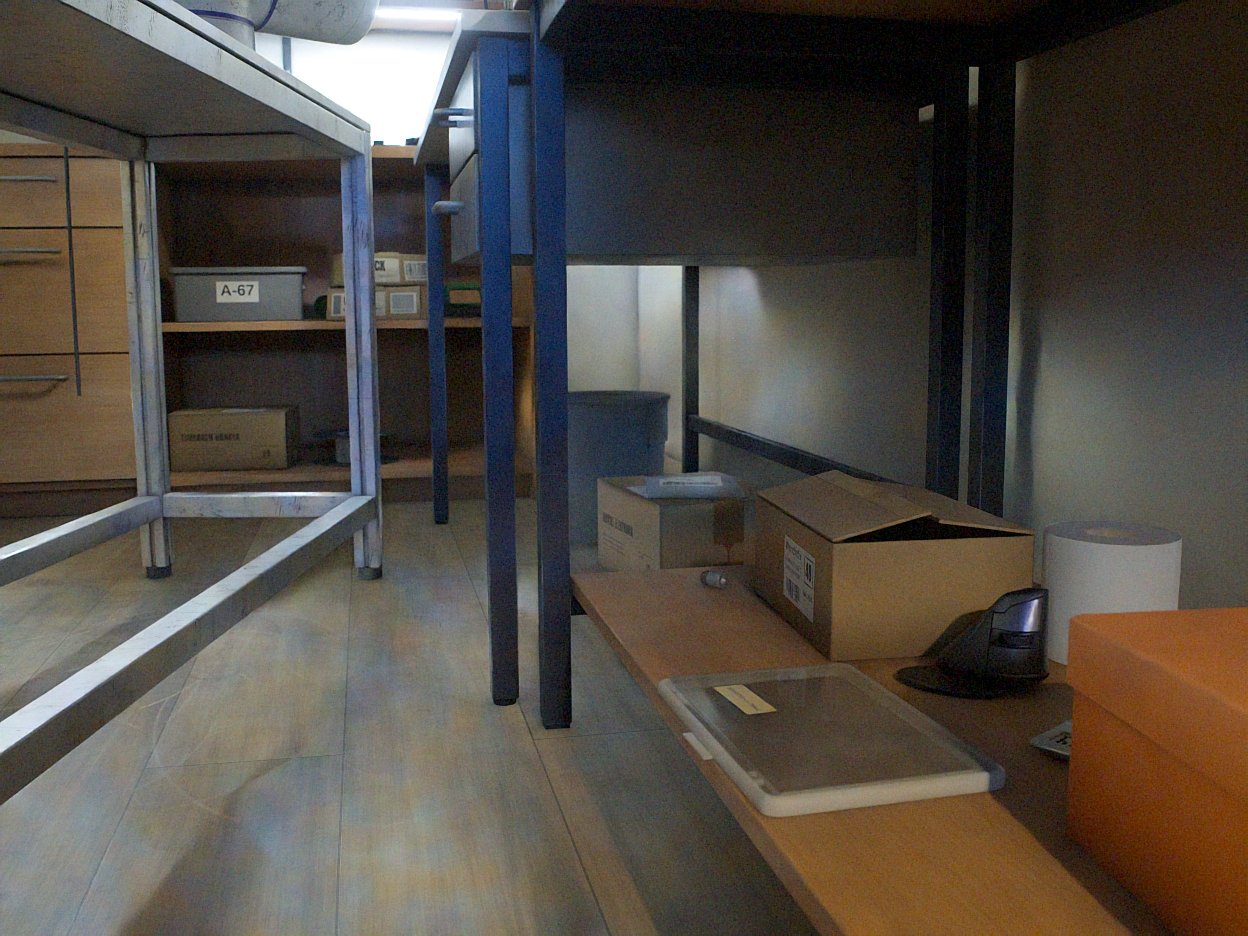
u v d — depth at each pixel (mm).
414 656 1502
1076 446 1234
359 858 948
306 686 1383
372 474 1896
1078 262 1218
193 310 2595
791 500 1083
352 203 1842
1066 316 1243
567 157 1284
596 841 979
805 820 647
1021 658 844
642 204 1308
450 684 1390
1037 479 1311
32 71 1314
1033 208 1297
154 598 1803
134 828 999
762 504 1133
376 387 1903
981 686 853
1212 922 489
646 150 1301
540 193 1164
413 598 1801
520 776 1116
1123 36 1125
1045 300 1282
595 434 2150
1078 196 1213
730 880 910
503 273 1251
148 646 1056
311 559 1546
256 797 1067
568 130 1280
